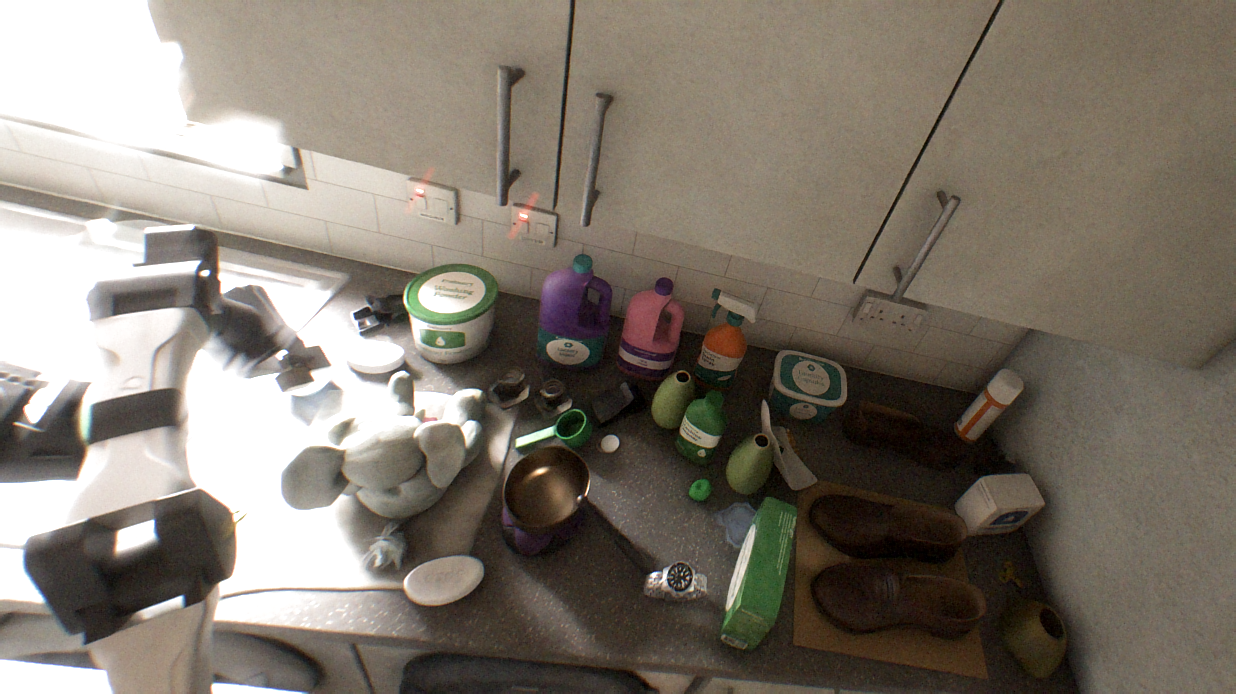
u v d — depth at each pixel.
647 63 0.552
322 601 0.696
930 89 0.570
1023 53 0.548
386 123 0.589
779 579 0.761
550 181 0.633
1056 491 1.055
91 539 0.415
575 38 0.537
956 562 1.006
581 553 0.829
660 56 0.548
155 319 0.501
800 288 1.172
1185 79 0.565
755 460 0.926
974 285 0.733
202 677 0.467
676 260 1.124
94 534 0.420
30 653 0.778
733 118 0.588
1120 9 0.524
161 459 0.451
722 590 0.850
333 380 0.914
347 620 0.689
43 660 0.859
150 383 0.474
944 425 1.265
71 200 1.020
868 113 0.586
